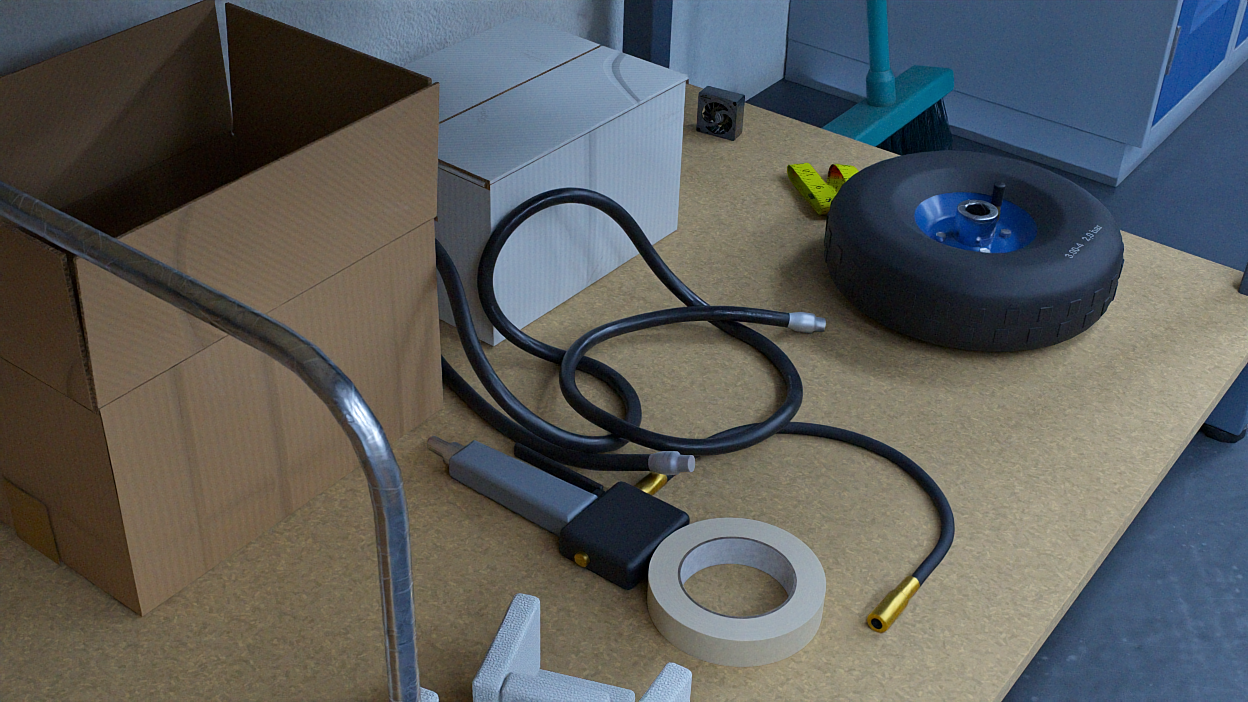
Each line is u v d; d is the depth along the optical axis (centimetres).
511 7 158.2
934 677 100.8
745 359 129.6
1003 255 128.9
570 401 119.7
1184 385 128.4
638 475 116.7
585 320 133.6
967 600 106.7
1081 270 128.2
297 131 117.7
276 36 114.8
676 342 131.3
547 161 125.6
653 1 166.1
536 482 111.9
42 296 90.3
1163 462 119.9
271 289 100.9
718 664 101.1
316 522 111.2
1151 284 141.3
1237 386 144.9
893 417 123.6
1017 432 122.5
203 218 92.8
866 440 119.6
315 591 105.5
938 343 129.5
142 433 96.6
